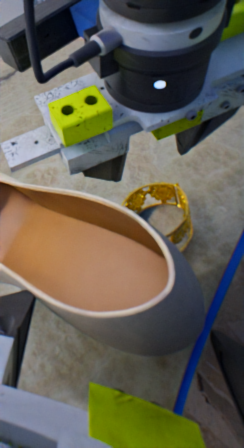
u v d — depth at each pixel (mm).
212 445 274
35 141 257
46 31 255
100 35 191
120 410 118
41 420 124
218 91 238
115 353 318
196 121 235
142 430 115
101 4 200
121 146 252
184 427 117
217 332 194
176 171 428
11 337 158
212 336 194
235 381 171
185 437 115
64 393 311
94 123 216
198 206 387
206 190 397
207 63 208
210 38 186
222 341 185
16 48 250
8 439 125
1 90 694
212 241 357
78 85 251
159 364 303
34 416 125
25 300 200
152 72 200
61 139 226
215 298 324
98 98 217
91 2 255
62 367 324
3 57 274
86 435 122
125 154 267
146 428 115
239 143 426
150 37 182
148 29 183
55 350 336
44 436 121
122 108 233
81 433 122
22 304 194
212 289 328
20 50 252
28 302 197
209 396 286
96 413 117
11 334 160
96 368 315
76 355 327
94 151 246
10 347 150
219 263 341
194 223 376
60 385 316
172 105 220
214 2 171
